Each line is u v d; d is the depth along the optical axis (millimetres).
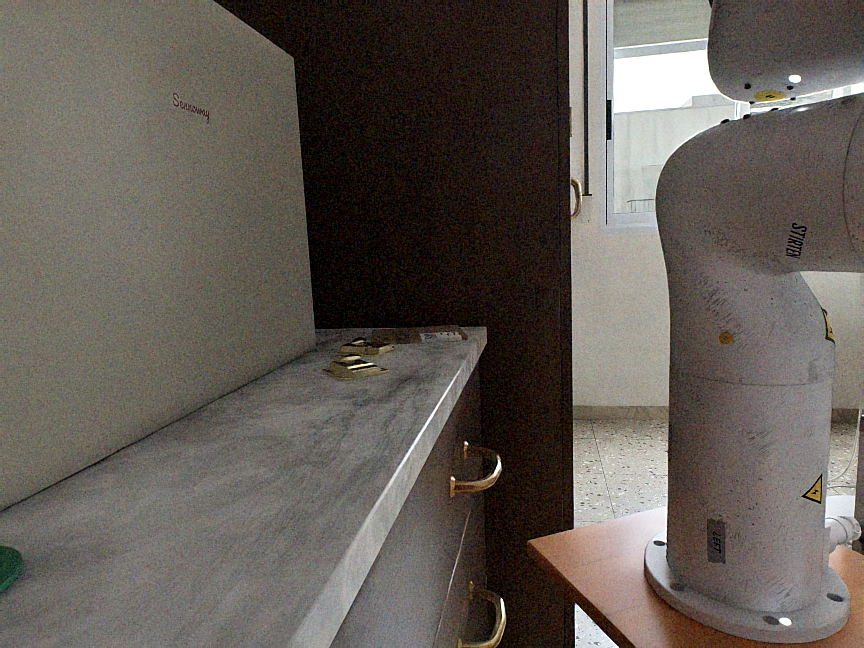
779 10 311
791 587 347
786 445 333
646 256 2781
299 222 654
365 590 292
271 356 580
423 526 430
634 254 2790
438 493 490
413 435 374
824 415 338
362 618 287
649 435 2672
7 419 293
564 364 925
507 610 1010
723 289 339
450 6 872
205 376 466
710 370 346
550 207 889
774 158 300
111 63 369
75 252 338
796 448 334
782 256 318
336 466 328
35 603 212
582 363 2921
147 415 397
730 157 323
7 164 295
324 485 303
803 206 289
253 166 551
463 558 627
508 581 1001
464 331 772
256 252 553
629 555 435
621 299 2835
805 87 336
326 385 515
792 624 338
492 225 911
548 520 969
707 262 345
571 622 992
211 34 483
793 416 331
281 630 191
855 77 315
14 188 299
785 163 295
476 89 883
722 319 338
